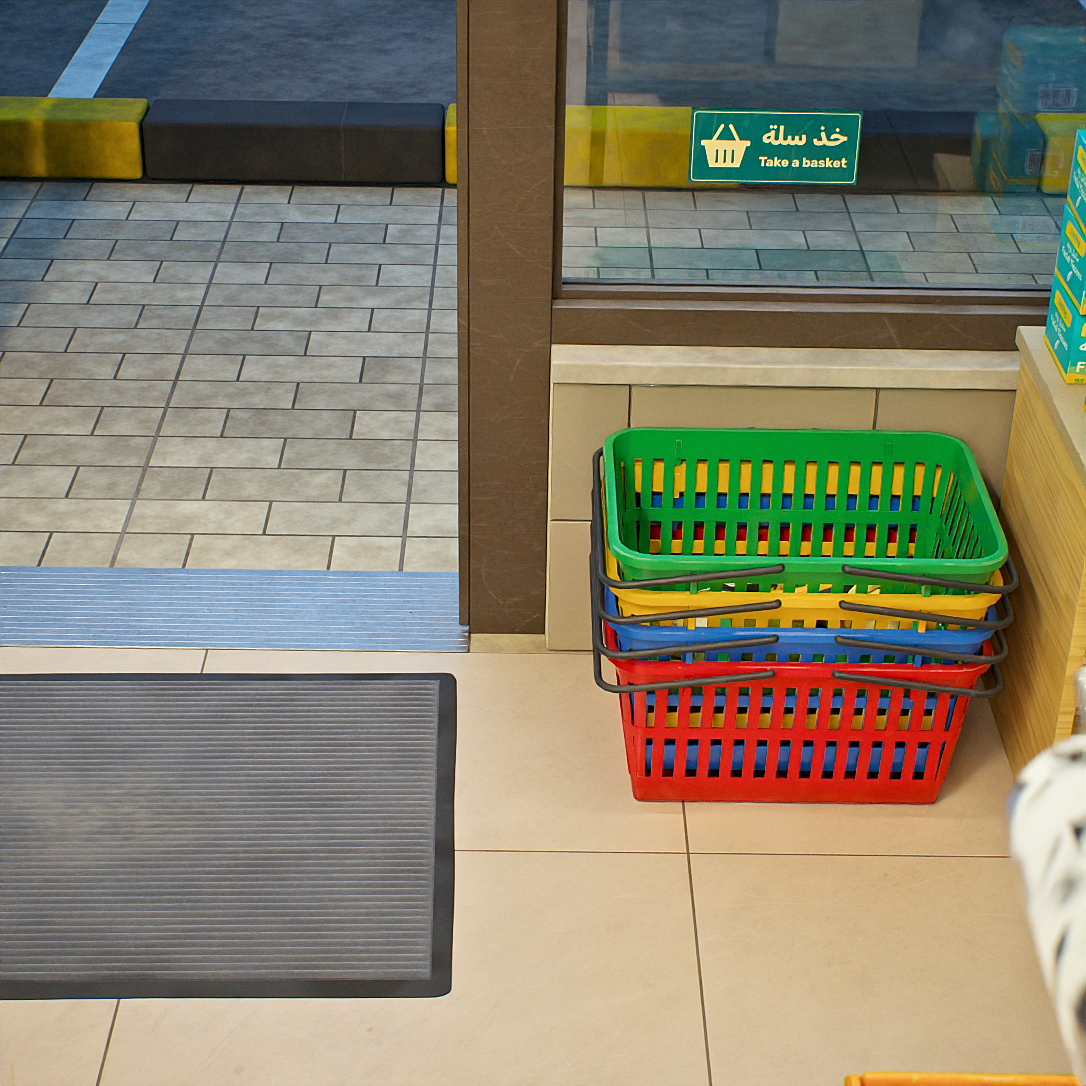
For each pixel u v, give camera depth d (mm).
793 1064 2078
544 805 2436
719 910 2279
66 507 3029
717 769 2416
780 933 2248
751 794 2432
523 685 2651
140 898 2268
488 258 2487
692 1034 2112
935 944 2237
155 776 2461
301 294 3710
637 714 2356
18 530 2969
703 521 2551
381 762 2491
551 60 2366
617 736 2558
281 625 2757
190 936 2216
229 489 3084
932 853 2371
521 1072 2062
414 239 3944
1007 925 2266
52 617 2765
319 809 2409
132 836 2362
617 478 2491
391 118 4163
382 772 2473
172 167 4171
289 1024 2114
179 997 2144
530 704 2615
